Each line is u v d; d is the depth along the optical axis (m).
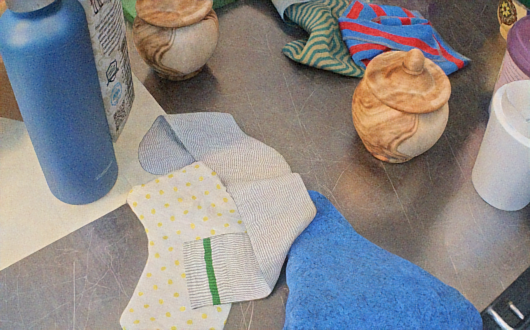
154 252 0.478
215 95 0.606
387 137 0.508
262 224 0.487
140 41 0.571
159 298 0.450
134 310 0.439
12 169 0.528
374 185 0.538
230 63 0.640
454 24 0.717
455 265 0.485
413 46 0.654
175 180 0.510
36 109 0.406
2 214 0.494
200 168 0.514
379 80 0.505
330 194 0.529
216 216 0.494
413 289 0.440
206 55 0.590
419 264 0.484
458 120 0.601
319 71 0.639
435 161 0.561
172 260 0.473
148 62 0.587
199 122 0.558
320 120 0.589
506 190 0.501
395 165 0.555
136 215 0.503
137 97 0.598
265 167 0.540
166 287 0.457
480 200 0.532
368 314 0.410
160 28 0.559
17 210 0.498
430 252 0.493
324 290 0.420
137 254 0.478
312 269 0.443
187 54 0.571
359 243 0.480
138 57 0.641
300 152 0.560
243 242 0.484
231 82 0.620
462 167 0.558
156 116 0.581
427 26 0.663
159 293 0.453
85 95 0.419
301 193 0.496
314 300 0.409
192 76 0.620
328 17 0.644
